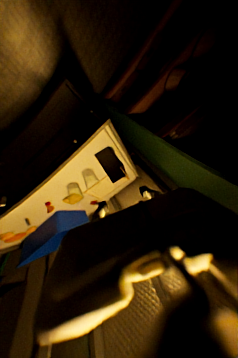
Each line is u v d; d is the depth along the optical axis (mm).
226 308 495
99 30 735
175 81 611
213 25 593
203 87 702
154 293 588
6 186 480
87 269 87
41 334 66
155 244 75
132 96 764
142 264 81
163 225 99
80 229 122
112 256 89
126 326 612
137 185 842
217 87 417
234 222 87
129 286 93
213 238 80
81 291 69
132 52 852
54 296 75
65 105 503
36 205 479
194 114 460
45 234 564
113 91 840
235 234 81
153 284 557
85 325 81
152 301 584
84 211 771
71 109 457
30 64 693
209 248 77
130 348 589
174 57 575
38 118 630
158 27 773
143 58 799
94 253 96
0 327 818
